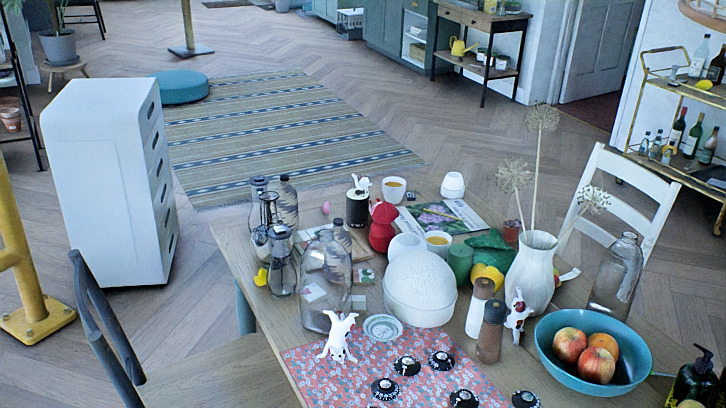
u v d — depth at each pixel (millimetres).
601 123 4812
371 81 5629
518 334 1433
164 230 2797
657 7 3866
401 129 4591
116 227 2576
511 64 5234
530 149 4317
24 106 3594
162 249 2730
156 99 2748
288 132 4467
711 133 3708
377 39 6431
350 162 4033
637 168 1960
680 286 2902
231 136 4373
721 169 3578
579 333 1328
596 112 5036
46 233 3172
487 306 1312
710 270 3028
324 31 7340
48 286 2775
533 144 4399
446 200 2040
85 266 1436
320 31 7335
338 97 5193
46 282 2803
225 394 1648
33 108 4783
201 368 1732
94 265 2653
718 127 3519
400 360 1347
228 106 4923
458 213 1964
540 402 1266
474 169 3999
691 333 2601
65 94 2526
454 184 2042
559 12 4831
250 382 1689
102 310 1506
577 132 4630
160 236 2698
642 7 5960
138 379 1655
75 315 2577
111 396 2210
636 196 3717
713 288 2894
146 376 1699
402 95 5296
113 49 6377
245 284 1608
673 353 1416
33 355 2384
